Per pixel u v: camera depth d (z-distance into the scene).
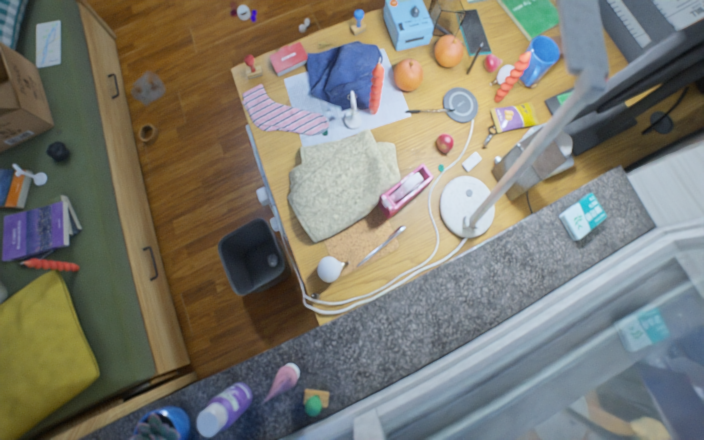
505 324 0.564
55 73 1.277
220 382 0.555
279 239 1.545
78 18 1.459
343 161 0.796
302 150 0.824
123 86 1.696
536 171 0.664
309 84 0.879
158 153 1.644
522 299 0.591
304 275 0.768
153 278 1.325
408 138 0.849
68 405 0.987
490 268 0.605
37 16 1.344
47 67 1.284
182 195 1.592
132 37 1.818
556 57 0.805
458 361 0.534
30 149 1.196
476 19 0.931
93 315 1.053
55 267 0.992
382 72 0.697
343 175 0.788
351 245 0.782
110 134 1.404
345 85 0.863
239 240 1.375
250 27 1.826
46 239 1.050
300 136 0.848
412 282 0.599
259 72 0.875
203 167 1.626
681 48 0.452
